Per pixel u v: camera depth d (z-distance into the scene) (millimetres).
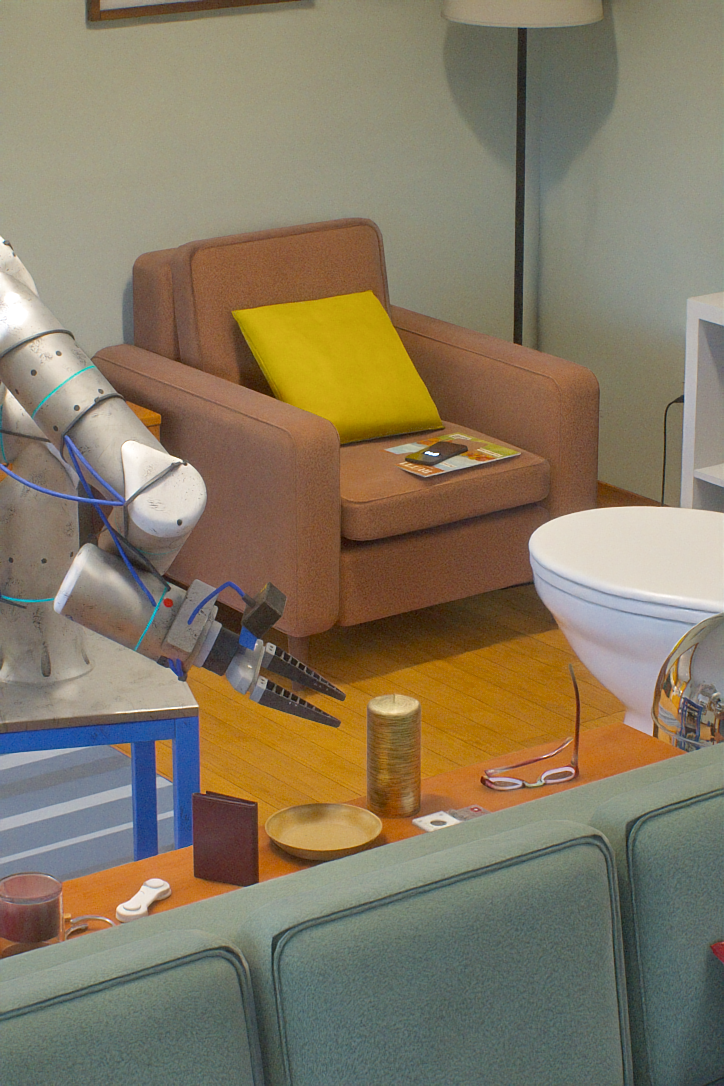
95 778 5699
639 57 6857
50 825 5482
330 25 6745
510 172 7182
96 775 5714
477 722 6001
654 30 6796
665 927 3525
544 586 5245
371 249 6654
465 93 7034
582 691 6169
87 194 6469
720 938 3565
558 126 7147
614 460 7216
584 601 5145
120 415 3635
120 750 5852
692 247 6835
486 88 7069
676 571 5146
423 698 6130
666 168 6856
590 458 6405
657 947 3528
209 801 3536
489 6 6602
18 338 3633
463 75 7016
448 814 3763
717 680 4388
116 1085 3074
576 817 3604
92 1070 3054
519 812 3619
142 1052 3086
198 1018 3134
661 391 7024
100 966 3108
